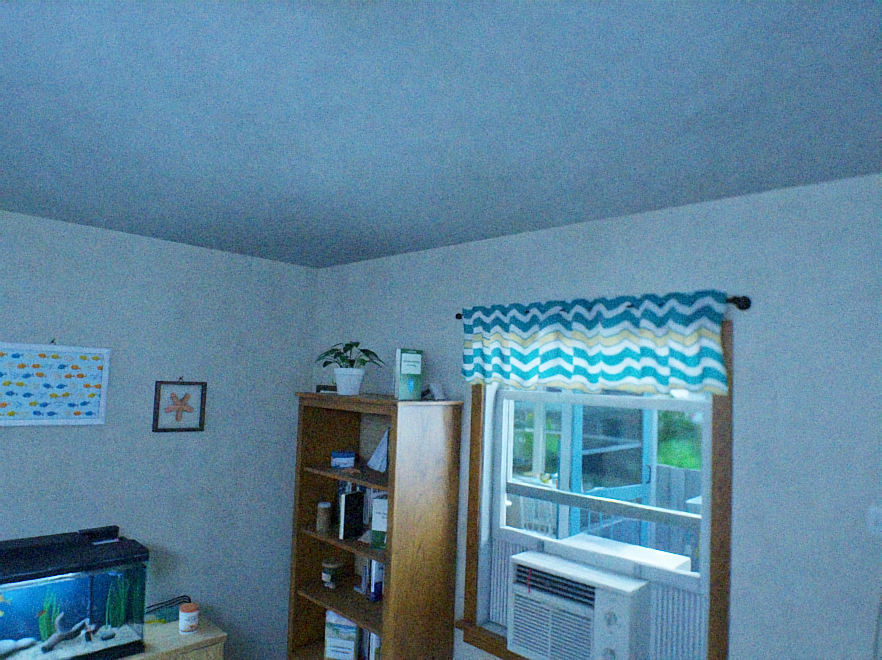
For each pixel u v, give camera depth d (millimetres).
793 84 1104
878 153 1401
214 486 2888
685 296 1796
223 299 2954
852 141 1343
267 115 1351
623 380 1929
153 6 940
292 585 2633
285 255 3021
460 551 2451
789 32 939
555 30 975
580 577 1962
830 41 955
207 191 1958
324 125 1398
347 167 1684
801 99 1160
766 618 1628
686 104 1213
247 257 3057
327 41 1035
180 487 2765
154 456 2683
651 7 899
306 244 2739
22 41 1047
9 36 1030
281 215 2236
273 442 3135
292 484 3211
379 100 1259
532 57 1063
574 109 1263
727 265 1795
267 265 3141
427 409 2347
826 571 1537
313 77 1167
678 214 1919
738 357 1750
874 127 1262
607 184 1739
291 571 2647
